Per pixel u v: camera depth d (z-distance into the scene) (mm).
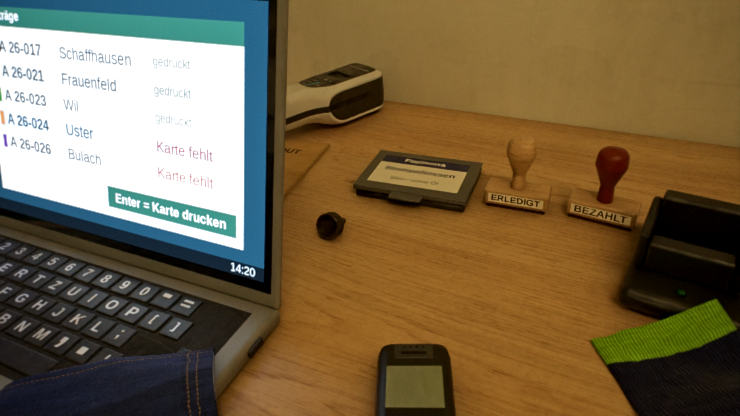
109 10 392
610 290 410
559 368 353
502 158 594
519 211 506
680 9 545
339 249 474
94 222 453
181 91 381
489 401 335
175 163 399
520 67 649
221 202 389
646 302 377
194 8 360
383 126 683
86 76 417
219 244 400
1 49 451
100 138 426
